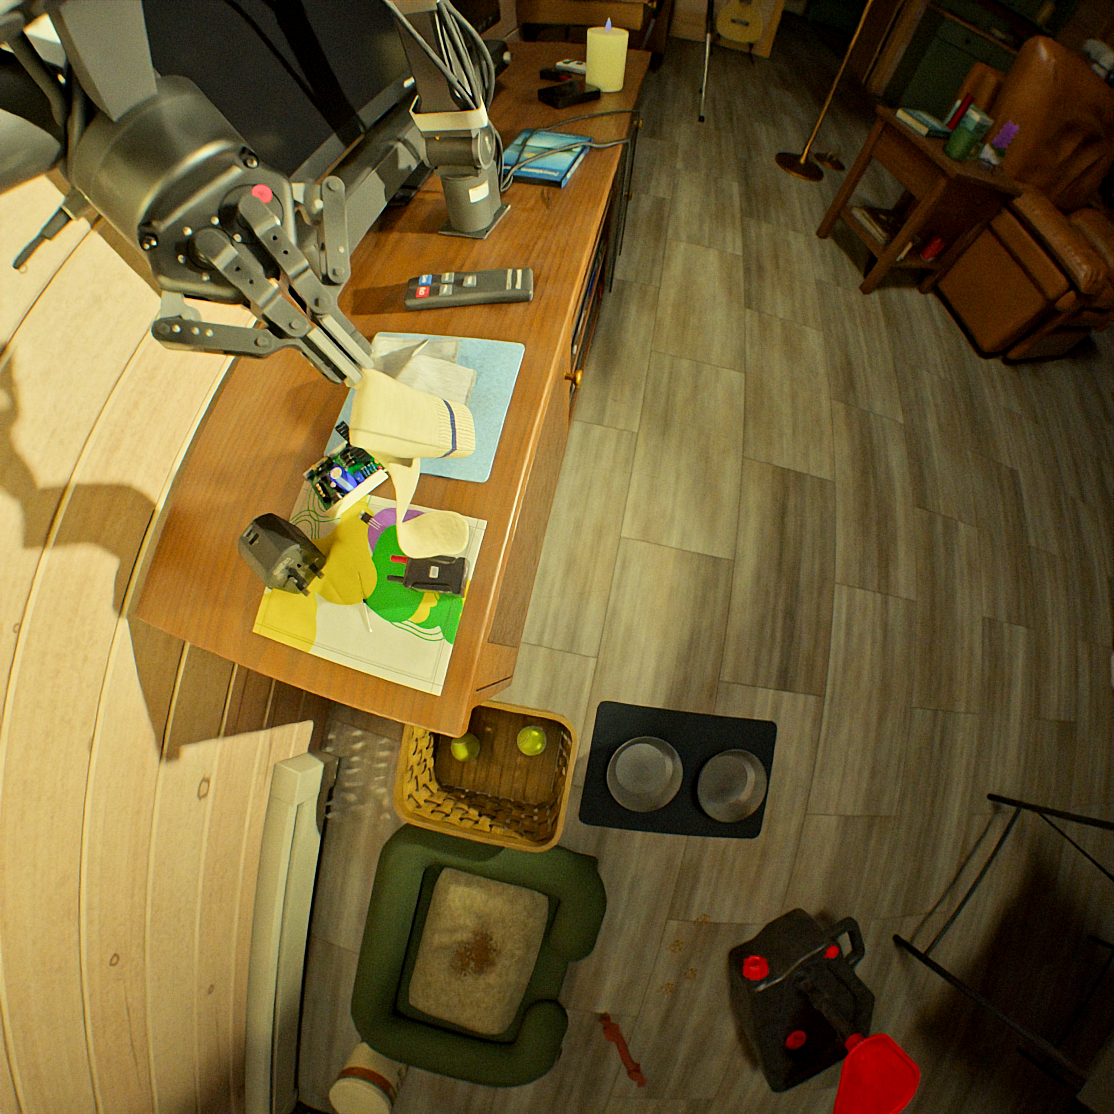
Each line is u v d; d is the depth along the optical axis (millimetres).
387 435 224
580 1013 720
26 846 217
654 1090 642
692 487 1068
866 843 823
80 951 246
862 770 875
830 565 1015
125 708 373
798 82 1990
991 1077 526
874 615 980
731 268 1298
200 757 507
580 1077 660
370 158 416
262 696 661
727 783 871
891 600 990
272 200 145
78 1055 179
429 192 547
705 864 827
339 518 398
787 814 854
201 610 373
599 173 559
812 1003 549
